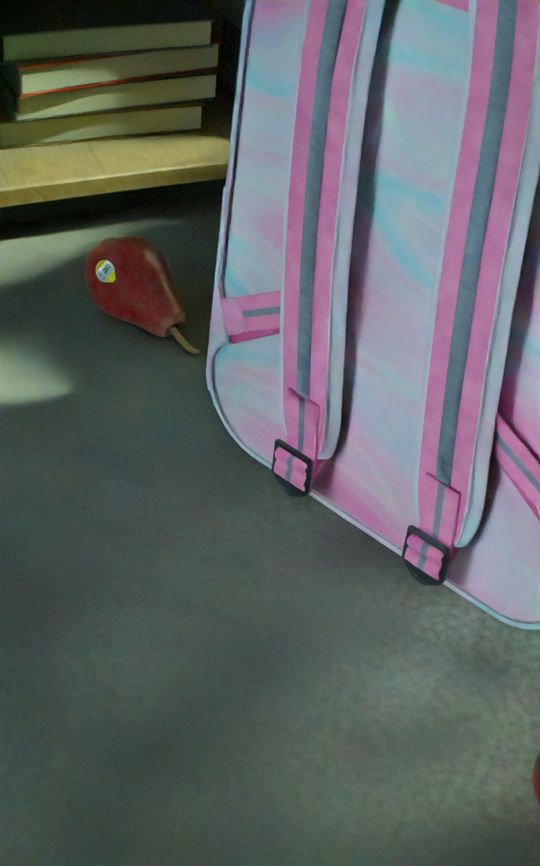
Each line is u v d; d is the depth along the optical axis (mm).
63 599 882
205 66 1313
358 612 888
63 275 1213
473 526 848
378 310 853
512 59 678
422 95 754
